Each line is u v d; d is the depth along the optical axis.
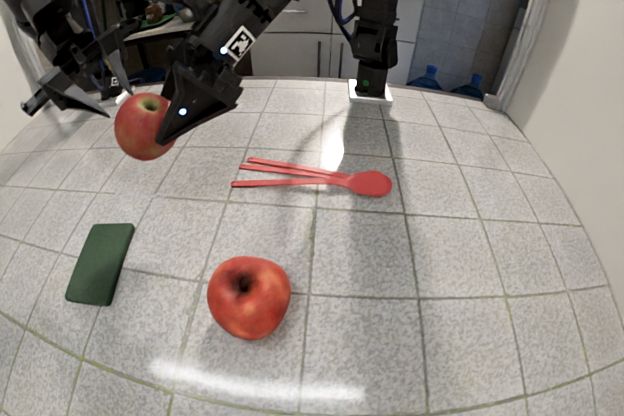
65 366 0.180
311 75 1.140
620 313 0.202
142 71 1.364
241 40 0.213
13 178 0.369
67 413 0.150
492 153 0.413
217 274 0.203
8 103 0.439
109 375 0.185
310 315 0.239
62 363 0.182
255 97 0.516
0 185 0.356
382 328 0.230
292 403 0.187
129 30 0.241
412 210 0.324
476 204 0.332
